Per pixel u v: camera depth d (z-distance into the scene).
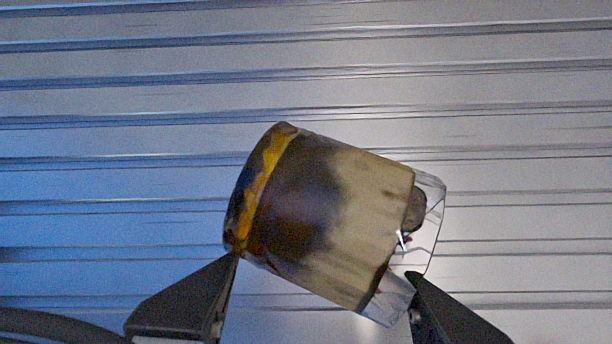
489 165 0.226
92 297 0.230
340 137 0.235
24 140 0.245
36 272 0.224
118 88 0.251
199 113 0.247
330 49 0.251
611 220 0.215
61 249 0.239
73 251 0.238
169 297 0.123
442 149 0.235
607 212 0.216
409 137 0.233
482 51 0.245
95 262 0.224
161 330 0.108
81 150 0.242
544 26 0.254
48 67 0.258
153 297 0.122
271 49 0.253
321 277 0.150
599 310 0.204
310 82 0.245
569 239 0.215
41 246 0.228
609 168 0.222
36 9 0.273
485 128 0.232
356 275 0.144
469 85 0.240
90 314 0.216
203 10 0.263
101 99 0.250
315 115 0.252
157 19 0.263
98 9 0.275
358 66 0.247
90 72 0.255
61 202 0.239
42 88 0.268
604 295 0.217
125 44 0.269
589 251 0.223
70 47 0.272
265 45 0.254
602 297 0.216
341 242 0.142
